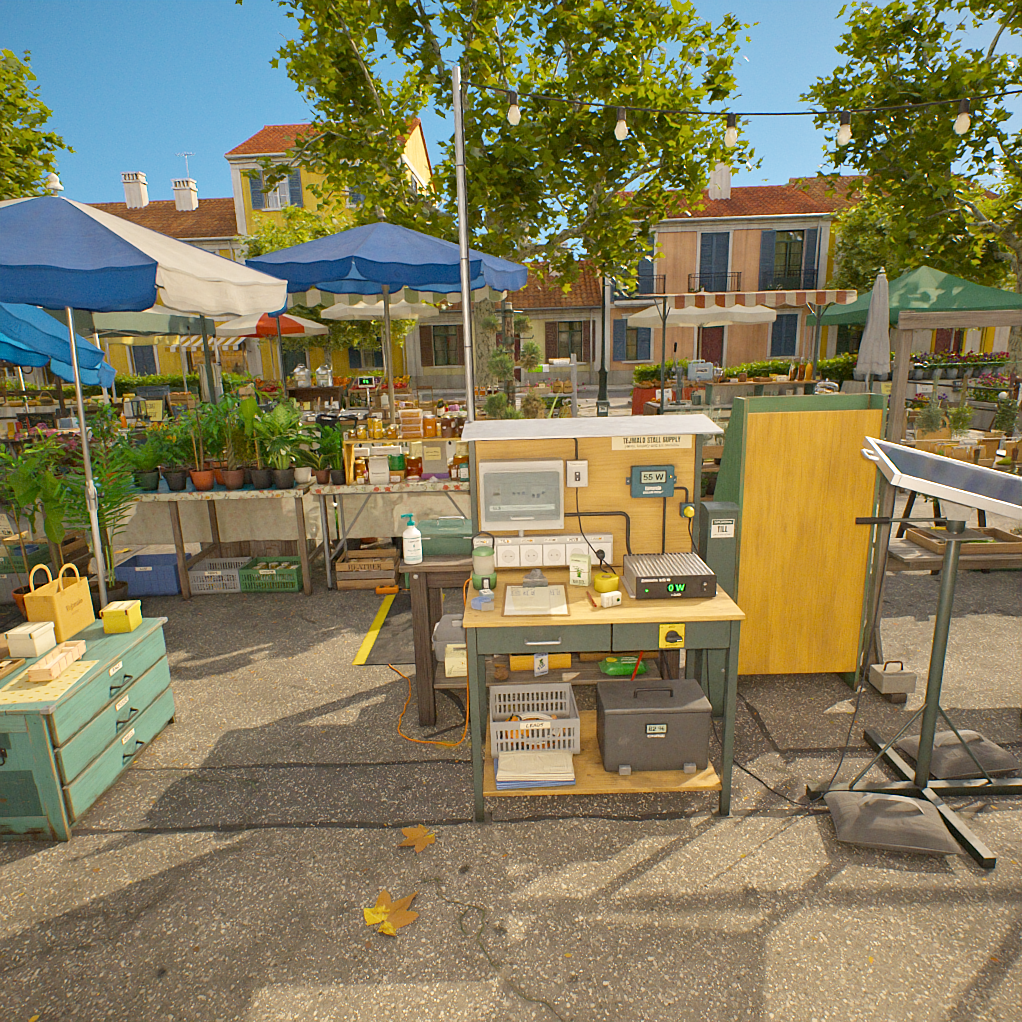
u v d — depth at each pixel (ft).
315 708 10.249
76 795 7.618
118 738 8.455
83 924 6.437
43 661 7.937
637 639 7.141
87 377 15.596
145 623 9.419
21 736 7.261
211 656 12.137
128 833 7.658
